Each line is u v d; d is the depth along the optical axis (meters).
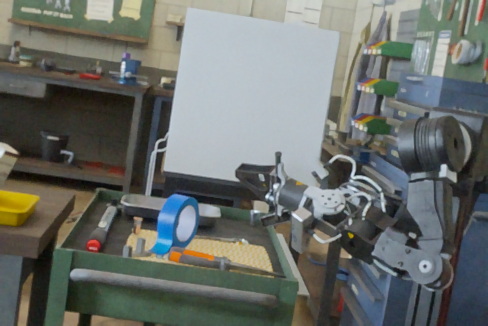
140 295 1.686
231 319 1.702
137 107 7.102
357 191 1.911
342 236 1.571
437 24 4.873
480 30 4.111
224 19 3.472
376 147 5.055
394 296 3.211
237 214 2.345
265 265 1.872
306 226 1.567
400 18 5.908
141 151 7.825
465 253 3.204
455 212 1.681
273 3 7.715
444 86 3.148
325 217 1.592
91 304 1.683
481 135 1.631
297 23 3.500
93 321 4.017
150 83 7.750
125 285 1.551
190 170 3.545
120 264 1.645
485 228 3.196
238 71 3.504
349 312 3.798
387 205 1.928
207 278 1.658
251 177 1.671
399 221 1.898
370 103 6.187
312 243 6.555
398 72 5.732
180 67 3.486
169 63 7.735
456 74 4.383
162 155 7.841
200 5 7.683
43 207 2.071
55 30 7.642
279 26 3.491
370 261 1.556
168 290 1.555
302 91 3.532
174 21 7.542
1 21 7.606
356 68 6.412
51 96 7.393
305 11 7.732
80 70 7.700
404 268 1.493
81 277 1.547
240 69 3.503
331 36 3.510
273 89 3.523
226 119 3.527
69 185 7.370
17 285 1.793
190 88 3.500
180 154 3.533
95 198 2.229
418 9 5.451
